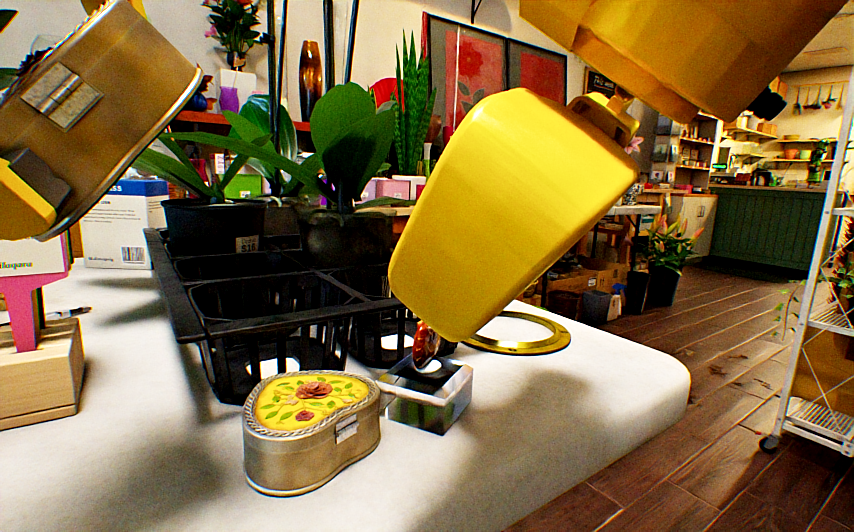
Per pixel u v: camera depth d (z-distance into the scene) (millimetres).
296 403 237
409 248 141
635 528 1134
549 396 324
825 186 4281
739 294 3665
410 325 451
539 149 126
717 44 132
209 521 195
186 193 1677
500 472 242
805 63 6948
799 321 1375
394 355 376
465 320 141
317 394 247
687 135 4653
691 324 2826
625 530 1126
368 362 359
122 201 617
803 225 4398
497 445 262
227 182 498
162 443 248
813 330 1519
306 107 2202
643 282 2917
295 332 427
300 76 2176
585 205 121
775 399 1860
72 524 189
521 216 124
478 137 126
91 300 491
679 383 361
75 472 221
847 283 1342
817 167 4941
